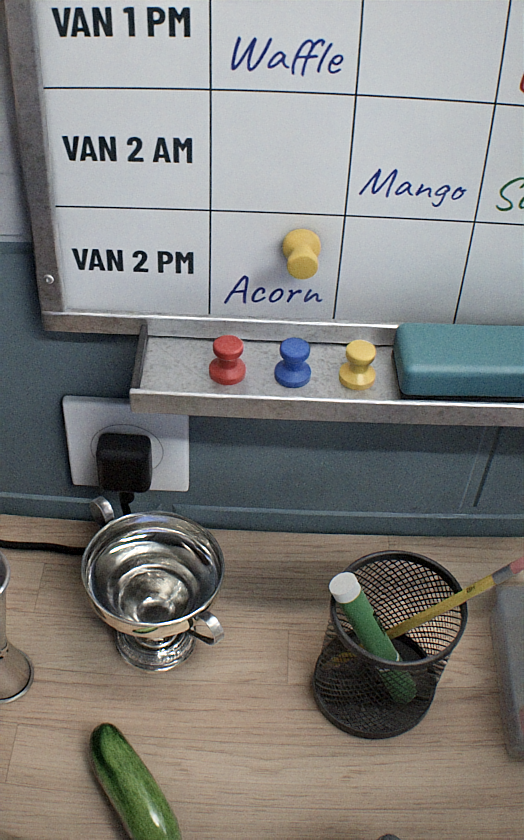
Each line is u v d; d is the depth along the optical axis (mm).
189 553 577
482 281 497
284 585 627
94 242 515
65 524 681
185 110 458
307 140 459
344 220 485
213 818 492
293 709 548
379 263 499
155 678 573
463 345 485
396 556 528
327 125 452
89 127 470
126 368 590
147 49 439
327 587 622
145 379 518
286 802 497
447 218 476
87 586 535
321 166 467
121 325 543
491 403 472
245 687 564
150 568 586
